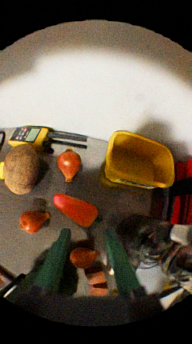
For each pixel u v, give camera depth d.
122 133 0.180
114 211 0.204
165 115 0.124
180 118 0.113
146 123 0.160
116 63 0.070
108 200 0.210
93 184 0.218
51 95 0.139
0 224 0.166
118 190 0.218
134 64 0.064
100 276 0.134
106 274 0.154
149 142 0.183
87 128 0.223
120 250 0.078
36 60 0.060
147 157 0.237
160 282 0.119
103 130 0.218
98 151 0.242
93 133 0.237
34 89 0.121
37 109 0.177
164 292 0.101
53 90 0.128
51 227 0.185
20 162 0.142
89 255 0.138
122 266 0.056
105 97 0.133
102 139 0.252
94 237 0.185
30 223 0.144
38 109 0.177
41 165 0.223
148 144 0.189
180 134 0.144
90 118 0.189
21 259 0.144
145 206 0.210
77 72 0.092
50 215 0.192
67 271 0.152
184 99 0.077
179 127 0.131
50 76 0.097
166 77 0.062
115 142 0.208
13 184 0.136
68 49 0.051
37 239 0.172
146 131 0.180
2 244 0.147
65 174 0.199
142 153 0.228
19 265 0.135
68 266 0.157
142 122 0.161
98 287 0.124
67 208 0.151
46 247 0.168
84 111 0.173
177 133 0.146
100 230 0.190
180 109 0.097
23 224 0.139
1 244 0.146
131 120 0.166
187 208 0.137
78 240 0.181
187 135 0.136
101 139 0.253
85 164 0.231
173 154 0.212
